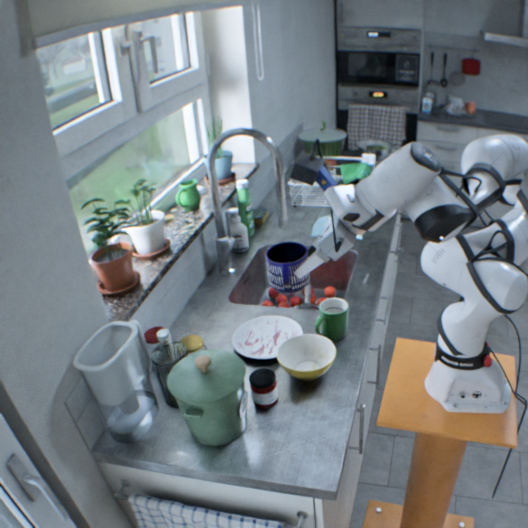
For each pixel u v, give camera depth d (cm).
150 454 115.0
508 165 95.7
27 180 77.8
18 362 86.9
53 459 102.2
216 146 135.5
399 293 320.2
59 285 95.3
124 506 133.0
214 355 112.0
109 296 125.8
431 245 104.6
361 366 133.7
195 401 103.1
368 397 206.7
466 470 223.8
